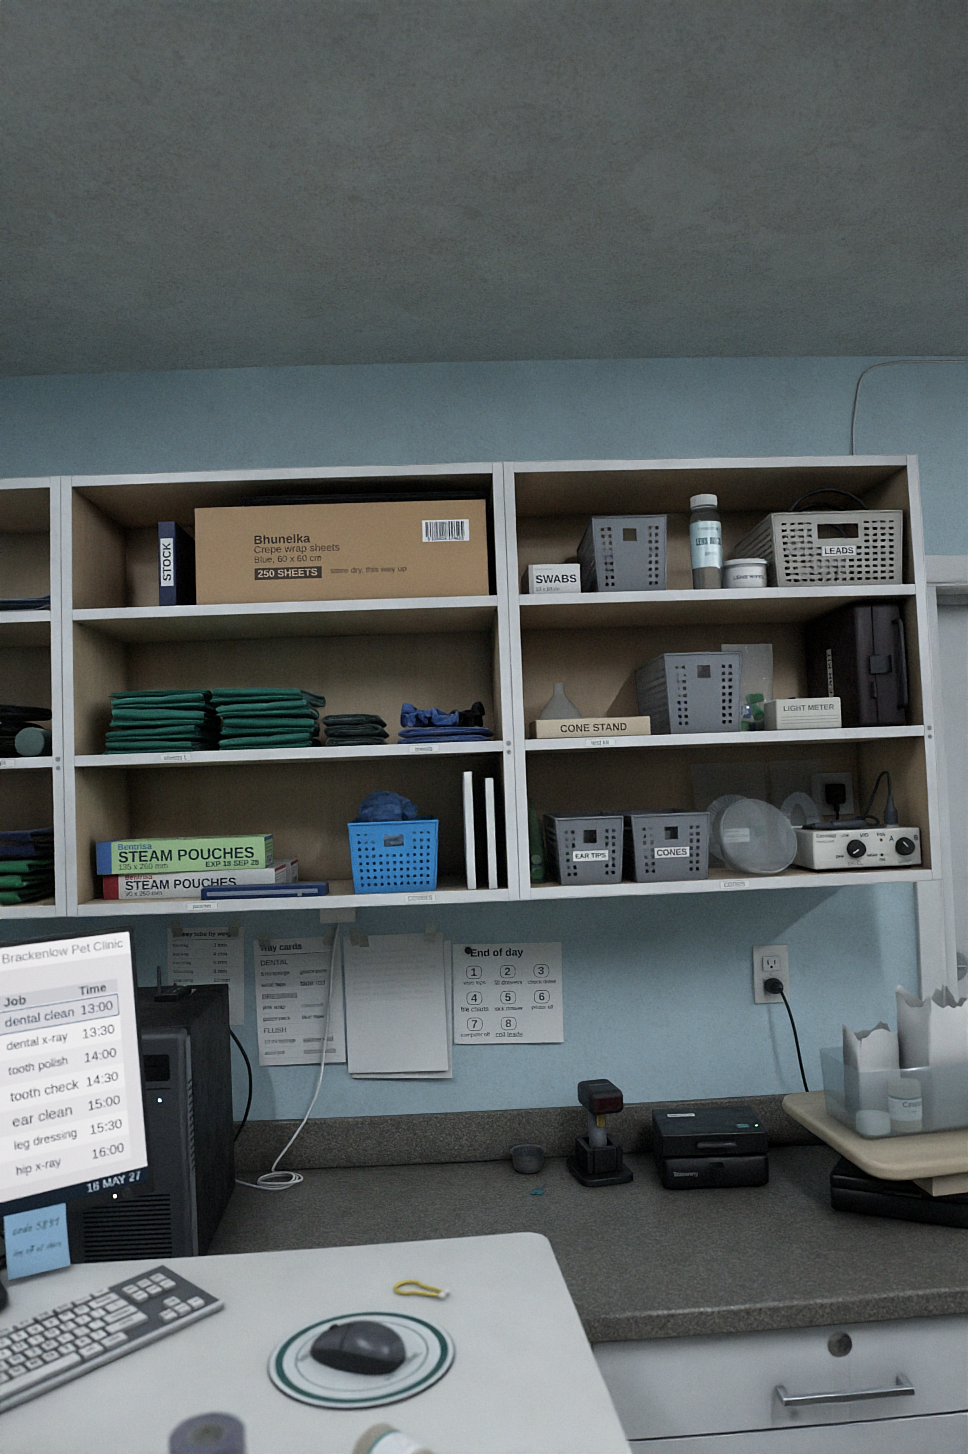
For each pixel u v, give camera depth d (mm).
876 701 1851
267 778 2084
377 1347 1072
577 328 2009
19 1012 1345
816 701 1828
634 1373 1450
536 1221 1752
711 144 1416
